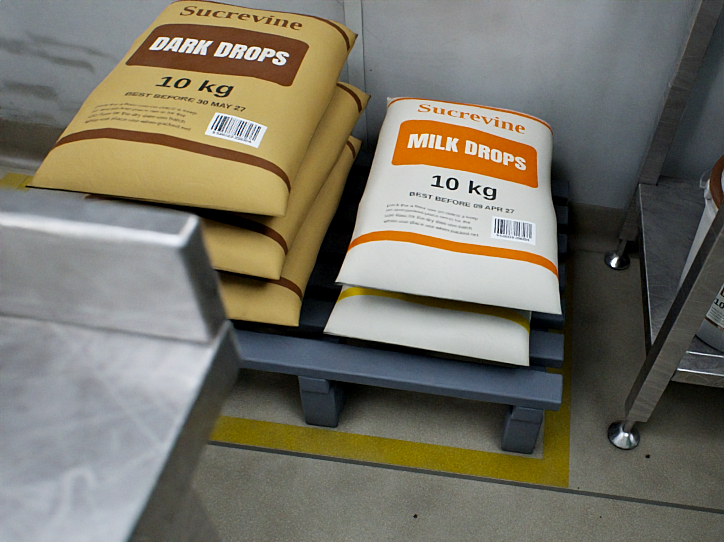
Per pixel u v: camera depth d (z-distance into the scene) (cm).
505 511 117.1
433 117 118.1
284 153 93.9
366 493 116.3
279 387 128.1
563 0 121.6
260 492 114.2
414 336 106.8
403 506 115.5
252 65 101.5
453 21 126.5
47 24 134.4
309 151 110.9
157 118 89.9
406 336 106.8
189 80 97.3
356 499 115.3
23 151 159.1
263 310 106.4
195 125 90.5
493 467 122.2
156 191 88.2
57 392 29.7
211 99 94.6
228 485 114.3
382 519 113.6
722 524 120.2
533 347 116.4
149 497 27.4
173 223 27.7
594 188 153.4
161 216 27.9
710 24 114.6
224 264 97.4
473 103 139.4
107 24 133.3
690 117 137.4
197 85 96.6
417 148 111.3
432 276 97.6
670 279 123.0
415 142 112.5
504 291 98.6
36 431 28.4
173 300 29.8
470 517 115.6
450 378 110.2
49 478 27.1
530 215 104.9
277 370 109.7
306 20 113.0
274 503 113.2
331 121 117.0
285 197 90.9
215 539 46.2
